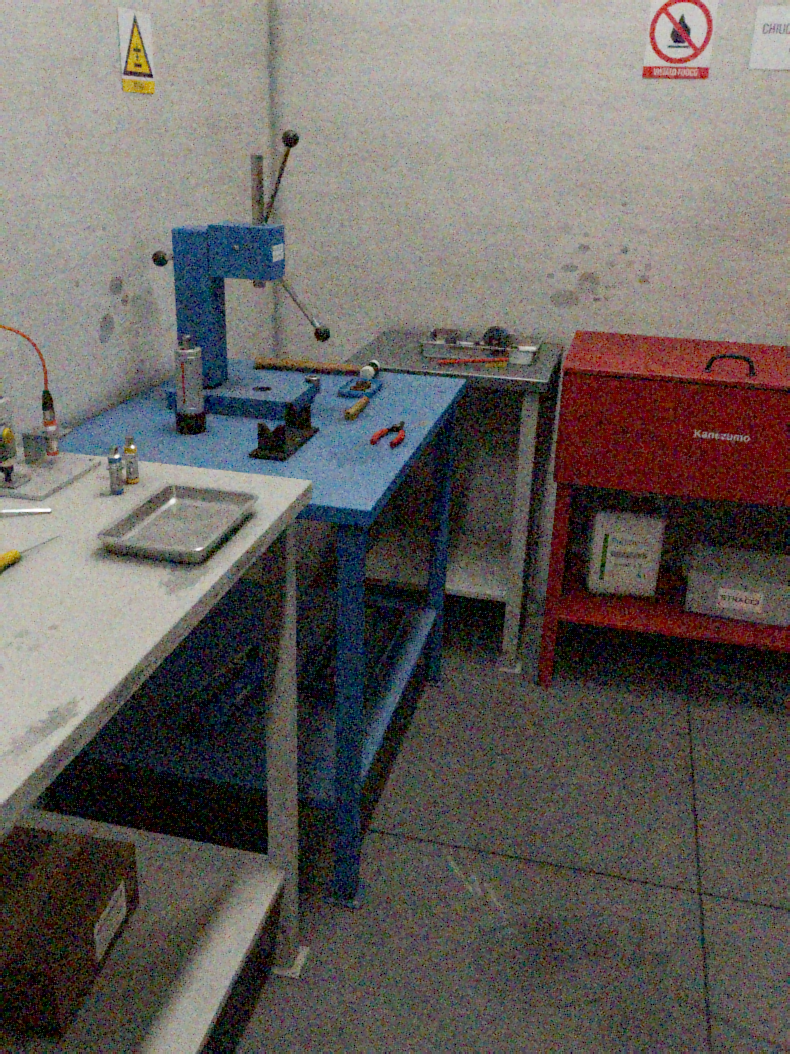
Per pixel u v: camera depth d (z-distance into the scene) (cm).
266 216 198.8
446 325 282.0
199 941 149.6
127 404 205.7
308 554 320.7
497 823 210.1
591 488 289.5
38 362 177.4
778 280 256.6
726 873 198.1
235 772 188.3
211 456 176.0
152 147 208.7
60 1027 132.1
